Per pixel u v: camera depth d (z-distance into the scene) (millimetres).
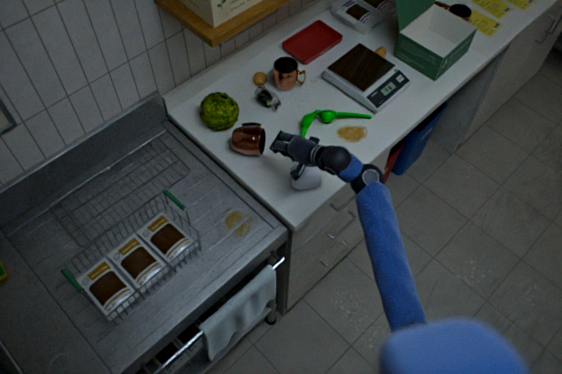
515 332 2271
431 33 2026
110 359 1336
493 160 2796
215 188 1637
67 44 1336
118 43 1454
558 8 2393
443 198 2652
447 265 2443
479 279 2407
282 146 1448
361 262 2440
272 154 1683
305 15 2009
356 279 2392
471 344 416
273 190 1605
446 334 432
